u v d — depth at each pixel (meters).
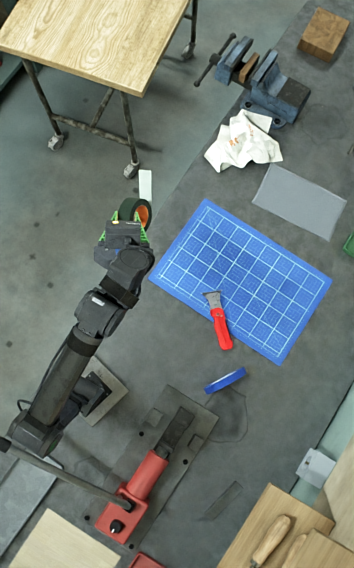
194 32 2.373
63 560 1.217
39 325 2.237
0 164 2.394
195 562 1.225
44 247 2.312
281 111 1.432
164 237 1.400
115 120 2.455
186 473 1.271
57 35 1.599
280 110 1.431
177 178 2.398
